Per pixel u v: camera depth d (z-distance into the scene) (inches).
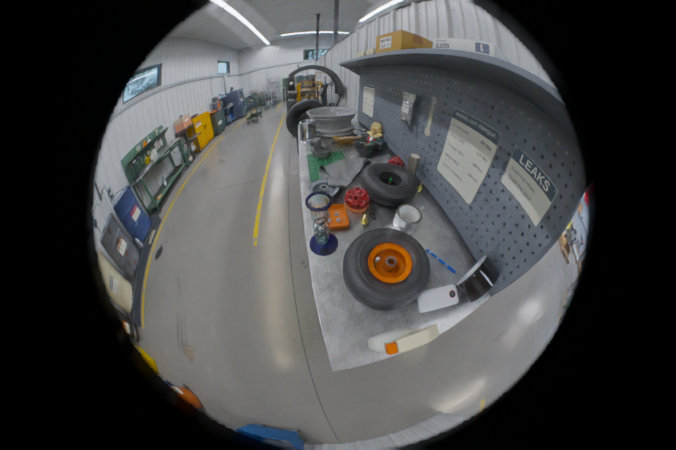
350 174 33.28
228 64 172.21
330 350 12.62
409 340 6.51
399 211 23.32
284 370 29.22
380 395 22.88
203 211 73.06
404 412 14.82
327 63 101.25
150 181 67.81
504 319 31.13
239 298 44.95
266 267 55.02
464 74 12.34
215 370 21.01
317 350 35.77
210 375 18.03
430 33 13.40
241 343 33.16
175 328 26.03
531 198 8.68
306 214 25.90
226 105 184.95
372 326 14.64
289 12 78.96
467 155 18.31
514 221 11.66
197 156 130.27
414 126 29.26
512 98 7.00
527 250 9.20
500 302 37.97
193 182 94.13
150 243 49.26
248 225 68.20
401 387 24.20
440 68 15.84
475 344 28.90
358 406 19.93
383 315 15.51
